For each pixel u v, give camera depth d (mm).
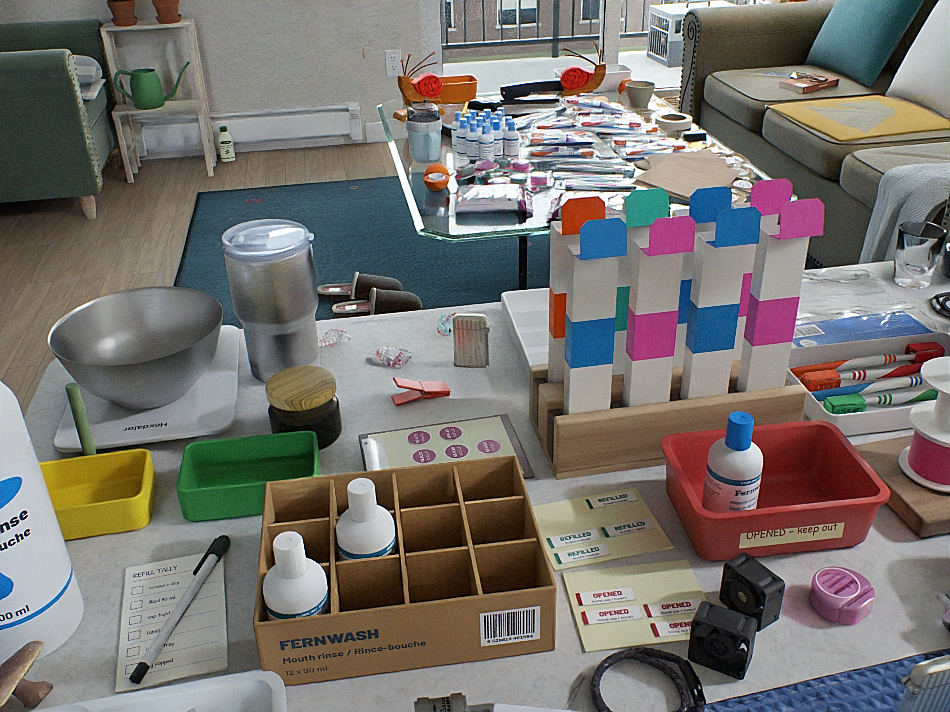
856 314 1087
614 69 3301
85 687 636
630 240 800
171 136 4013
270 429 906
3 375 2466
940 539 746
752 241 738
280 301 922
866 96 3134
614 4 4171
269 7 3876
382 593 671
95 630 682
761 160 3176
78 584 724
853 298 1123
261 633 604
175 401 922
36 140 3270
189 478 816
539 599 626
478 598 618
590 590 702
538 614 633
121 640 670
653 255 727
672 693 620
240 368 1011
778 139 2991
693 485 805
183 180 3827
